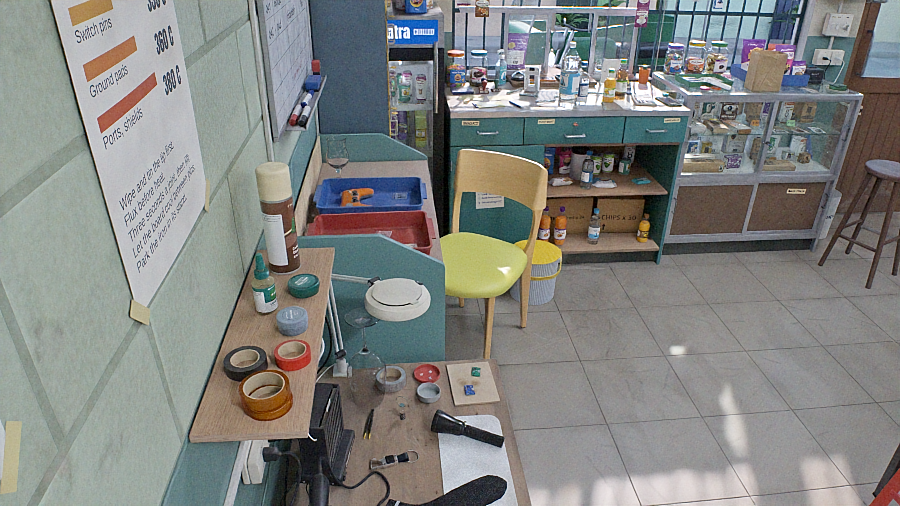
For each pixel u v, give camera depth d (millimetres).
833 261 3637
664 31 6083
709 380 2691
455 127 3059
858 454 2305
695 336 2974
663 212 3459
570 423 2461
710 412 2515
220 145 971
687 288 3358
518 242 3267
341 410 1323
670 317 3114
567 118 3087
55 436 473
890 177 3147
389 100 2186
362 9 2027
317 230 1672
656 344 2917
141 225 645
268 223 1068
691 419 2480
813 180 3495
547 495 2151
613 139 3163
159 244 693
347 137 2165
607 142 3168
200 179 853
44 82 473
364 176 2091
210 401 826
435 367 1583
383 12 2038
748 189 3494
